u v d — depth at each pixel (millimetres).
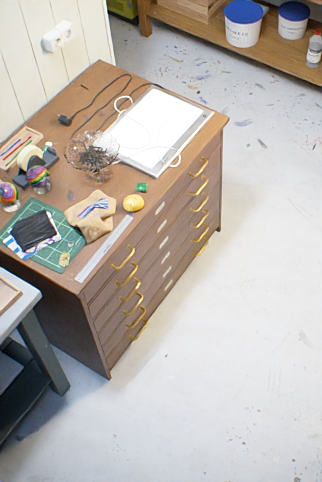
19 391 2496
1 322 1982
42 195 2303
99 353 2499
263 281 3079
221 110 3818
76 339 2536
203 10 3955
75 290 2063
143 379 2748
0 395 2484
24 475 2486
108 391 2709
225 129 3718
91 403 2674
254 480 2505
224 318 2946
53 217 2239
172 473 2511
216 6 4024
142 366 2785
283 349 2859
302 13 3872
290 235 3256
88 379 2739
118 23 4316
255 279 3084
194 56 4126
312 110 3846
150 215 2355
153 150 2433
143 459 2540
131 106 2582
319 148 3649
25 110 2535
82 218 2160
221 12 4108
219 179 2890
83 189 2328
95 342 2415
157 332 2890
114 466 2519
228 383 2750
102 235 2198
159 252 2606
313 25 4055
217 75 4016
